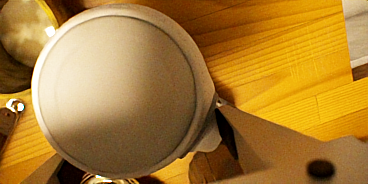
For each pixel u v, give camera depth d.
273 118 0.367
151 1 0.312
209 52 0.334
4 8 0.290
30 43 0.302
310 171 0.070
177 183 0.375
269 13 0.330
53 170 0.139
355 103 0.375
